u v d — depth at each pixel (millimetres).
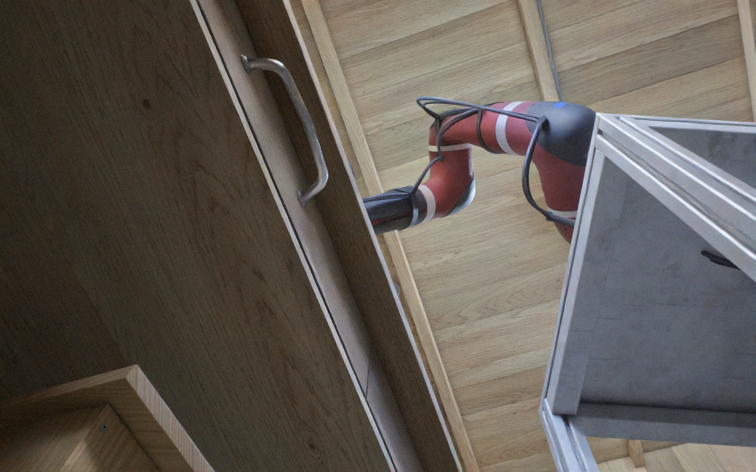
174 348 691
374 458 744
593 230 768
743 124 749
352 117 2071
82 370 707
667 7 1970
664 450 2512
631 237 811
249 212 623
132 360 699
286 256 641
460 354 2428
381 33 2043
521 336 2387
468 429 2542
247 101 616
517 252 2273
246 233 632
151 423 434
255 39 699
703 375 892
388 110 2125
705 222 486
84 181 616
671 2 1965
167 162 605
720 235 463
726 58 2011
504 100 2093
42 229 638
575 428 854
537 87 2073
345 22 2037
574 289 812
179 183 613
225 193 616
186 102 581
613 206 755
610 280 836
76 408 447
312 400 713
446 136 1377
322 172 684
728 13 1966
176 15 551
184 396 716
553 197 1104
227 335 682
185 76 572
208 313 671
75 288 664
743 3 1918
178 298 665
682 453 2470
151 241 639
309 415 721
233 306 667
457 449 2578
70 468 379
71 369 706
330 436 733
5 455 428
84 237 640
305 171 758
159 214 627
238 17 673
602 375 897
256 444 741
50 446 408
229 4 654
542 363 2421
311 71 720
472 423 2532
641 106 2076
